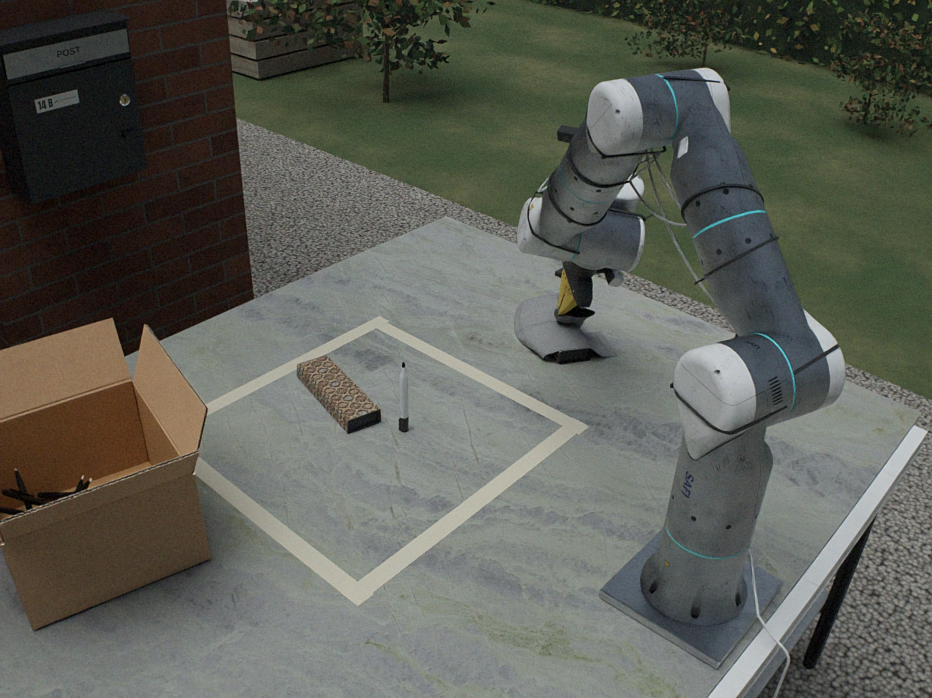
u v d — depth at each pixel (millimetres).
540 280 2156
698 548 1203
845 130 5741
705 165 1148
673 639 1246
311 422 1667
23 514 1067
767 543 1422
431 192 4608
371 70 6543
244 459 1572
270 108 5747
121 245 2272
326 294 2075
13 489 1341
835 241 4261
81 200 2137
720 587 1236
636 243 1548
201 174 2369
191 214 2396
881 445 1641
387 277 2151
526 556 1392
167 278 2419
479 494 1511
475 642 1248
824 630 2059
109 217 2214
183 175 2329
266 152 5039
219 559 1367
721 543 1189
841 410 1734
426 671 1204
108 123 1985
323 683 1182
